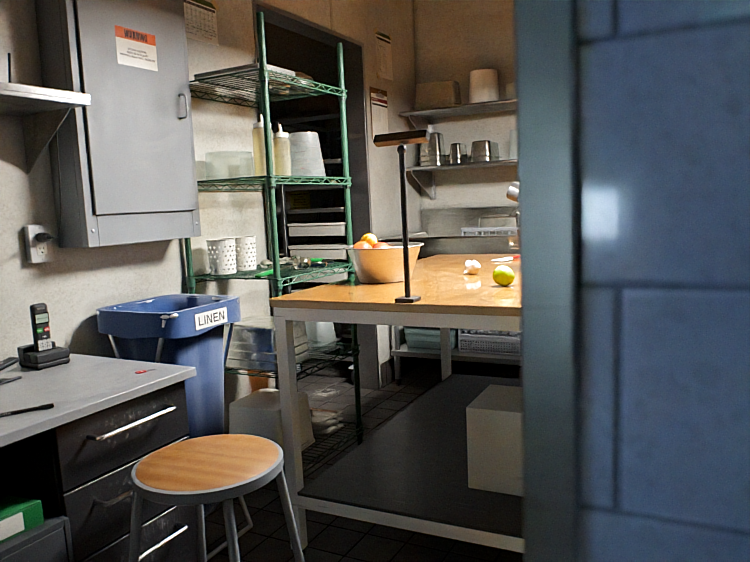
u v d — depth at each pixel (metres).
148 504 1.623
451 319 1.768
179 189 2.266
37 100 1.659
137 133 2.092
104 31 1.967
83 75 1.905
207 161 2.615
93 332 2.138
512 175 4.234
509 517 1.862
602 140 0.264
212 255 2.493
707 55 0.242
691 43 0.244
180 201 2.271
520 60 0.269
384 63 4.017
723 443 0.258
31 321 1.804
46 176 1.973
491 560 2.053
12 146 1.872
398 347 4.037
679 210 0.254
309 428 2.658
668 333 0.262
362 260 2.274
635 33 0.254
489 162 3.910
